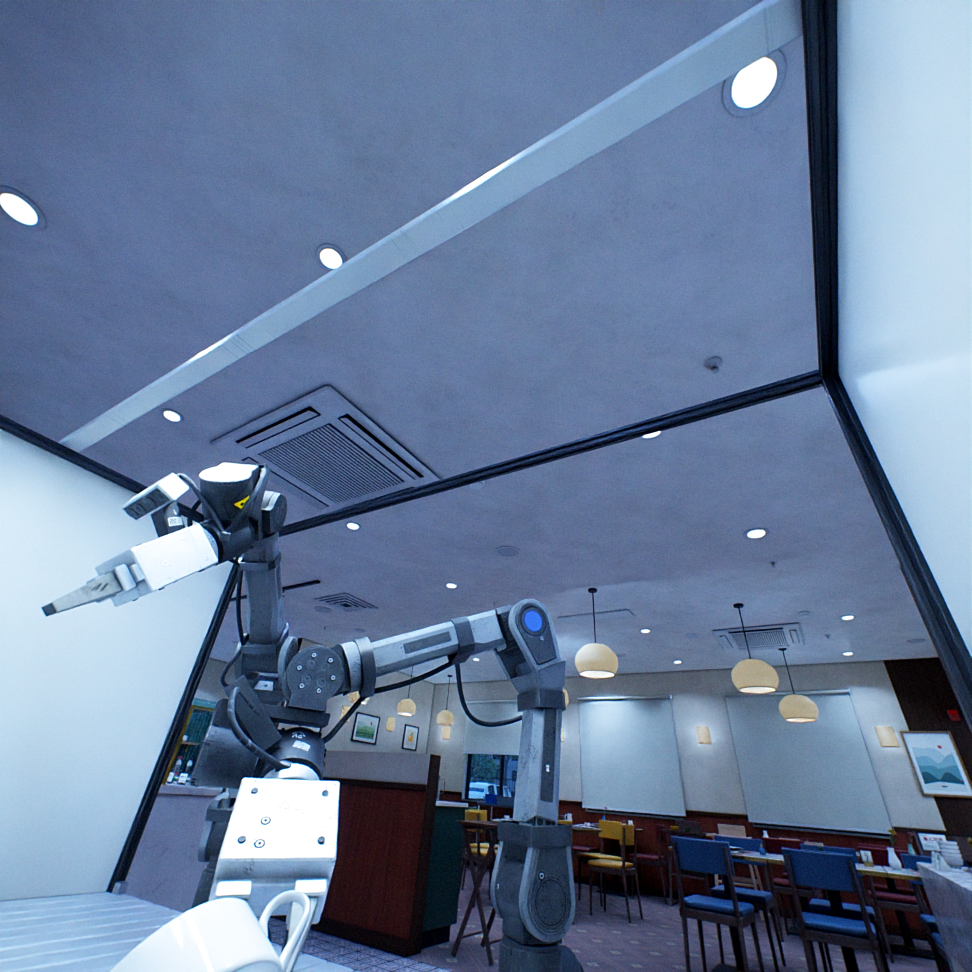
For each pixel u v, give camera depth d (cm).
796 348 185.2
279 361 210.1
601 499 285.8
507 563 372.7
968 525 40.7
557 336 188.4
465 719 951.3
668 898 653.9
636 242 155.0
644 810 718.4
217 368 81.0
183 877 287.7
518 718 65.8
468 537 340.0
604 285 168.5
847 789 615.5
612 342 188.9
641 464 254.1
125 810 100.0
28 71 128.0
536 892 48.5
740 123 126.5
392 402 227.2
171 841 286.9
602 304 175.0
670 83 45.2
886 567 428.9
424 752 956.0
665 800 710.9
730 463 248.0
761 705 707.5
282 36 118.3
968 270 30.6
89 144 142.0
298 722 50.0
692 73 44.4
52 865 89.0
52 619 97.1
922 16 28.3
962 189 28.9
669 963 371.3
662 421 82.0
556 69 119.9
